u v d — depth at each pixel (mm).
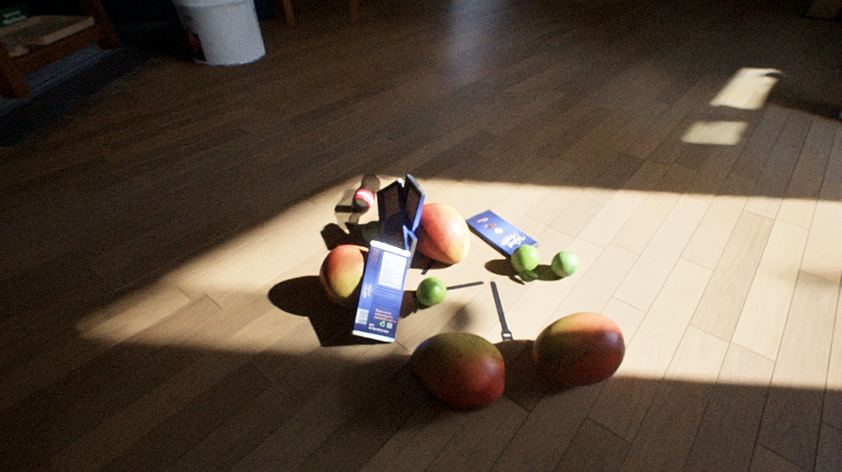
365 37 2277
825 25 2527
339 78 1796
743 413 668
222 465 602
